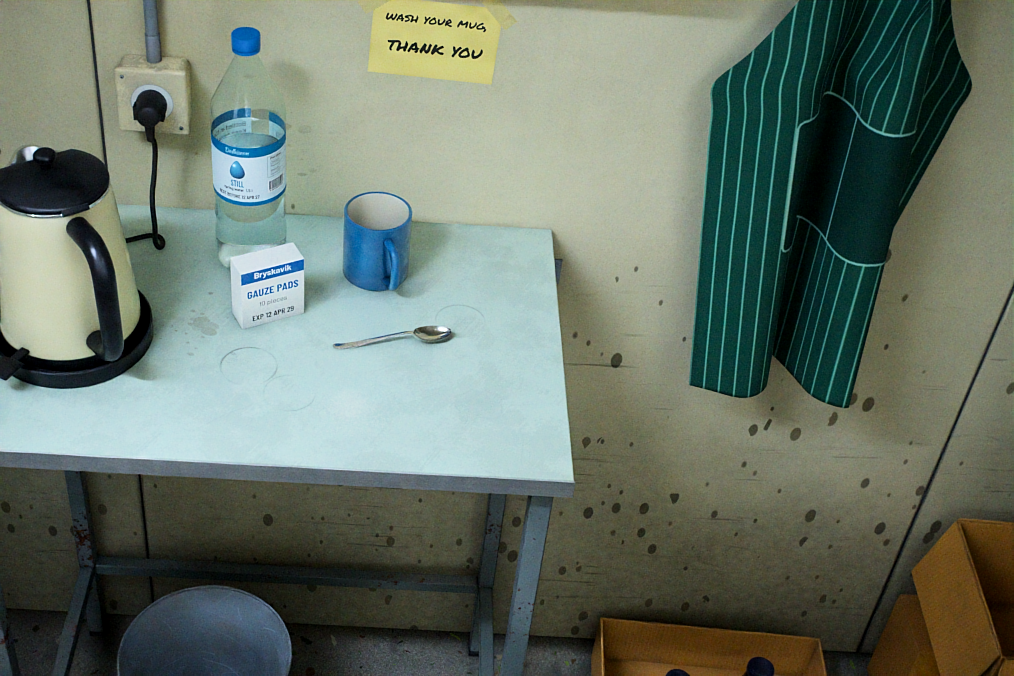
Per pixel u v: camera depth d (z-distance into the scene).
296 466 1.436
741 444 2.035
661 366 1.939
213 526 2.175
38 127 1.704
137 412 1.482
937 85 1.639
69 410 1.479
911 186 1.733
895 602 2.261
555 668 2.294
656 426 2.015
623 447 2.044
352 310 1.634
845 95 1.630
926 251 1.800
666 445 2.040
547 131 1.693
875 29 1.575
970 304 1.856
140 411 1.484
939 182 1.731
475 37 1.611
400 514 2.148
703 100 1.661
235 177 1.581
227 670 2.145
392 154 1.719
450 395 1.531
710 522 2.147
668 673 2.067
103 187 1.424
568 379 1.958
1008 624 2.158
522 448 1.474
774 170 1.628
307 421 1.487
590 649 2.328
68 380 1.495
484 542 2.119
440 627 2.329
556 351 1.599
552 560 2.212
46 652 2.261
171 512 2.156
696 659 2.291
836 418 1.997
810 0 1.513
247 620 2.064
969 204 1.751
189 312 1.614
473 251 1.737
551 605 2.286
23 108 1.687
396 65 1.637
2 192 1.404
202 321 1.603
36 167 1.434
